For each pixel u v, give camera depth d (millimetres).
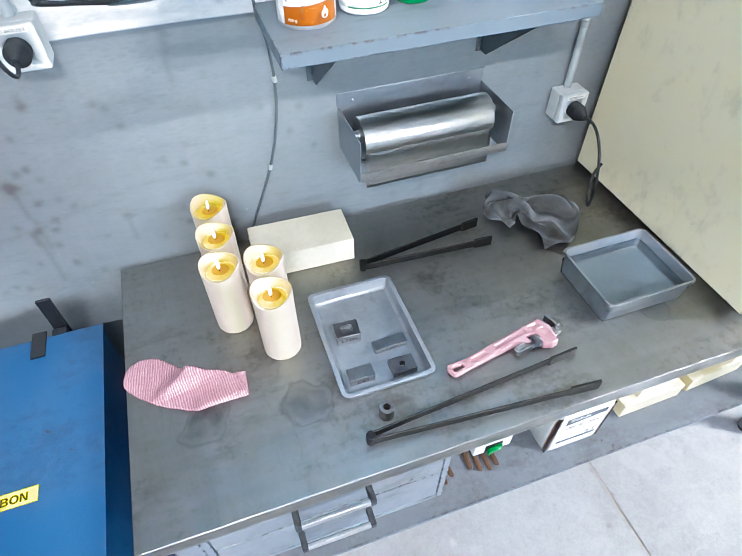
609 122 1295
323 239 1204
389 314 1132
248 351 1079
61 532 891
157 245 1242
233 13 938
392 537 1635
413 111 1109
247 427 966
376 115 1099
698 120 1060
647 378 1022
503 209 1317
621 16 1211
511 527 1649
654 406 1699
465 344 1082
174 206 1182
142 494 888
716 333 1090
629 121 1233
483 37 1127
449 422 950
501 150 1181
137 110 1004
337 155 1228
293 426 966
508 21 882
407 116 1102
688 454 1797
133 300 1175
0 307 1222
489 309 1142
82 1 626
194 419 979
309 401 1000
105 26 888
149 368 1050
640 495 1708
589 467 1772
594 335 1092
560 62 1247
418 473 1054
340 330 1074
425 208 1370
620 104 1246
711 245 1106
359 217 1350
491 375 1032
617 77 1234
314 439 948
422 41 857
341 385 987
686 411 1685
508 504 1696
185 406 991
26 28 806
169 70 971
